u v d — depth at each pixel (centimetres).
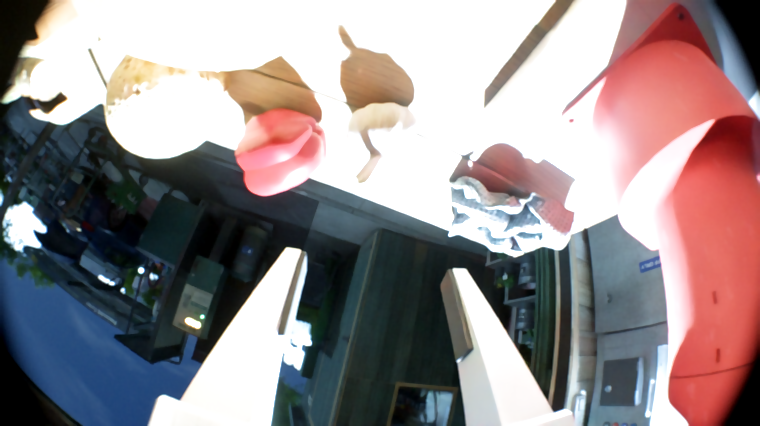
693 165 6.6
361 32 15.3
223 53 8.9
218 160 187.2
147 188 286.4
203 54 8.9
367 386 177.9
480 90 17.6
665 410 50.5
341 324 241.0
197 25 7.1
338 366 198.6
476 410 5.6
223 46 8.4
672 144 6.8
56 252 223.1
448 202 31.8
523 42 13.2
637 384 55.4
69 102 16.1
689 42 5.8
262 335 5.5
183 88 14.3
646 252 76.9
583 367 84.1
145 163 218.1
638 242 82.2
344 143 26.3
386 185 31.4
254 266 282.3
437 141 23.5
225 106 23.7
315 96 21.3
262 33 8.0
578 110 14.1
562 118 15.1
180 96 14.4
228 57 9.3
